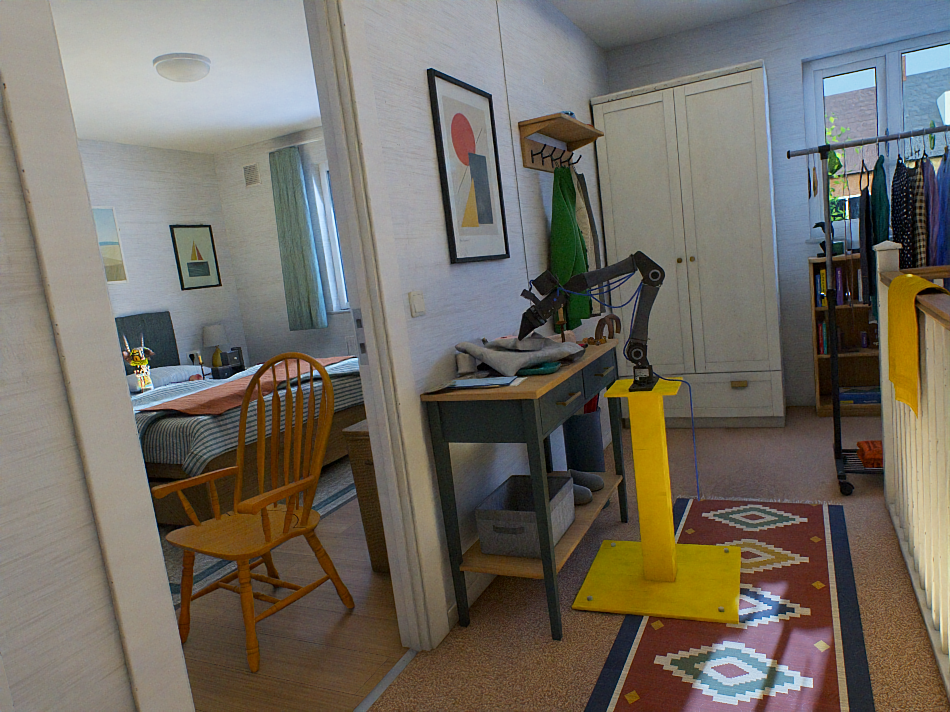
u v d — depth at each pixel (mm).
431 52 2291
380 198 1941
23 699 1023
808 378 4305
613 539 2720
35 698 1039
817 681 1722
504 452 2678
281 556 2975
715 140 3771
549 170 3273
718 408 4031
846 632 1910
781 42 4025
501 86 2832
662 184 3938
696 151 3824
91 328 1134
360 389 4379
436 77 2292
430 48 2286
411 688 1915
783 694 1690
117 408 1170
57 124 1098
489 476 2542
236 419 3462
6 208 1035
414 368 2093
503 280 2752
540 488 1981
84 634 1113
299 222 5583
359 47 1882
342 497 3663
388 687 1933
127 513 1177
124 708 1170
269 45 3583
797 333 4284
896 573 2196
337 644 2196
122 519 1168
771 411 3903
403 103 2110
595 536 2770
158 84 3990
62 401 1099
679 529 2723
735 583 2228
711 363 4000
